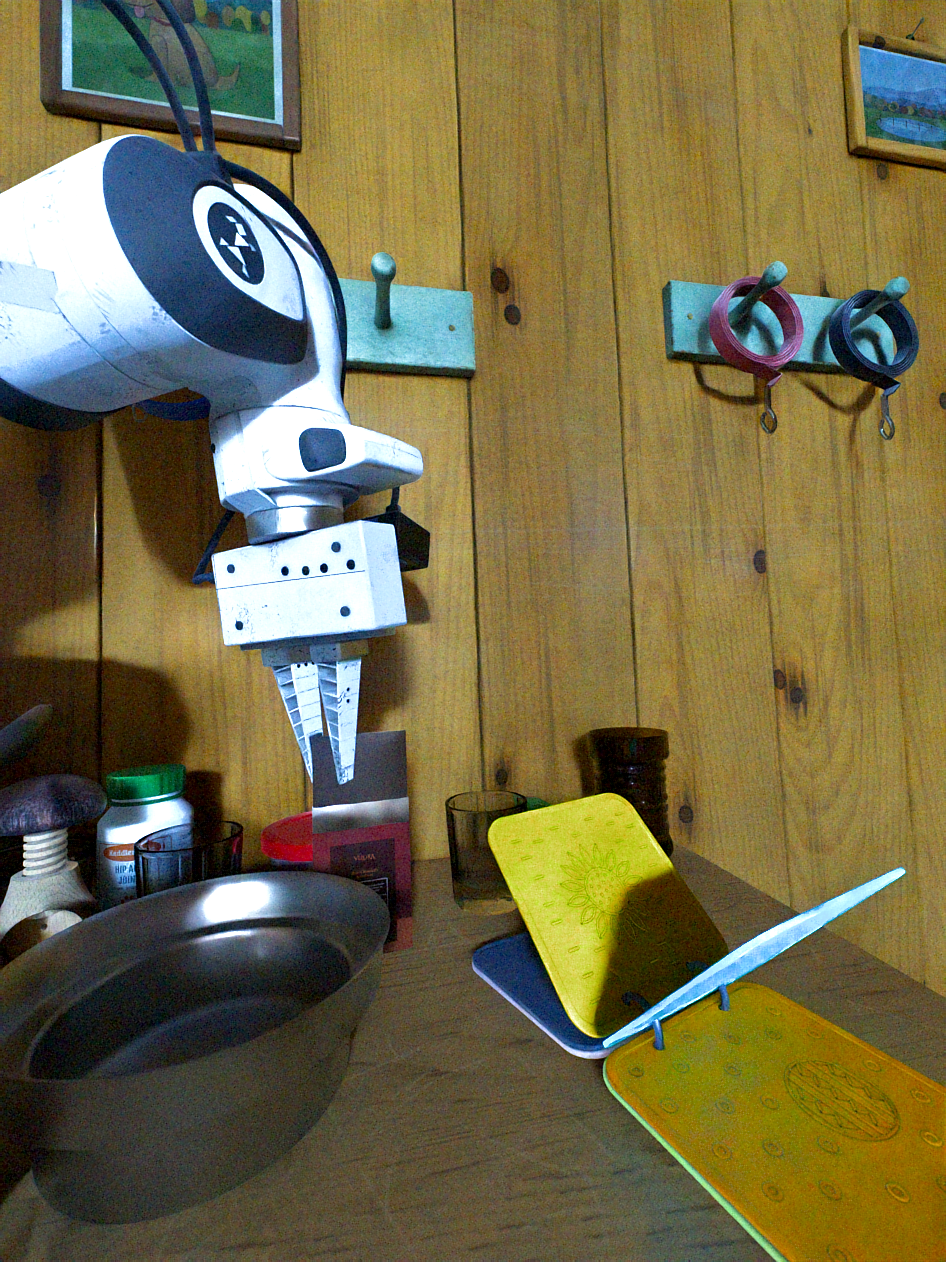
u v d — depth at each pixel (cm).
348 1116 23.6
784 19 72.6
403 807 37.7
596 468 62.9
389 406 58.5
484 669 58.8
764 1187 19.1
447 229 61.2
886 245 73.6
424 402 59.3
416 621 57.6
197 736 52.6
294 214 30.8
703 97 69.2
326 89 59.4
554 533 61.4
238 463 31.5
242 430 31.3
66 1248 18.7
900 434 72.1
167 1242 18.8
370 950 29.0
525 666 59.7
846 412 70.5
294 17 57.7
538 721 59.6
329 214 58.6
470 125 62.5
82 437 52.3
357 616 32.0
